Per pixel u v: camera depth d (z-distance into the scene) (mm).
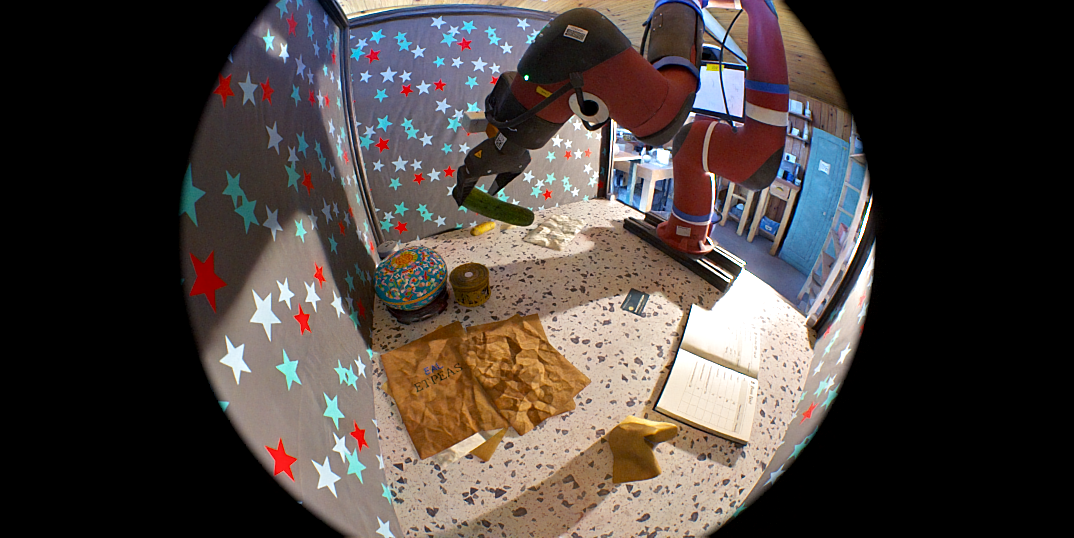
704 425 245
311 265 275
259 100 136
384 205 731
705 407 273
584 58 173
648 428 228
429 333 476
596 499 190
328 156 403
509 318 517
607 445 267
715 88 428
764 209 1975
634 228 819
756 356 321
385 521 117
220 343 63
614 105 217
